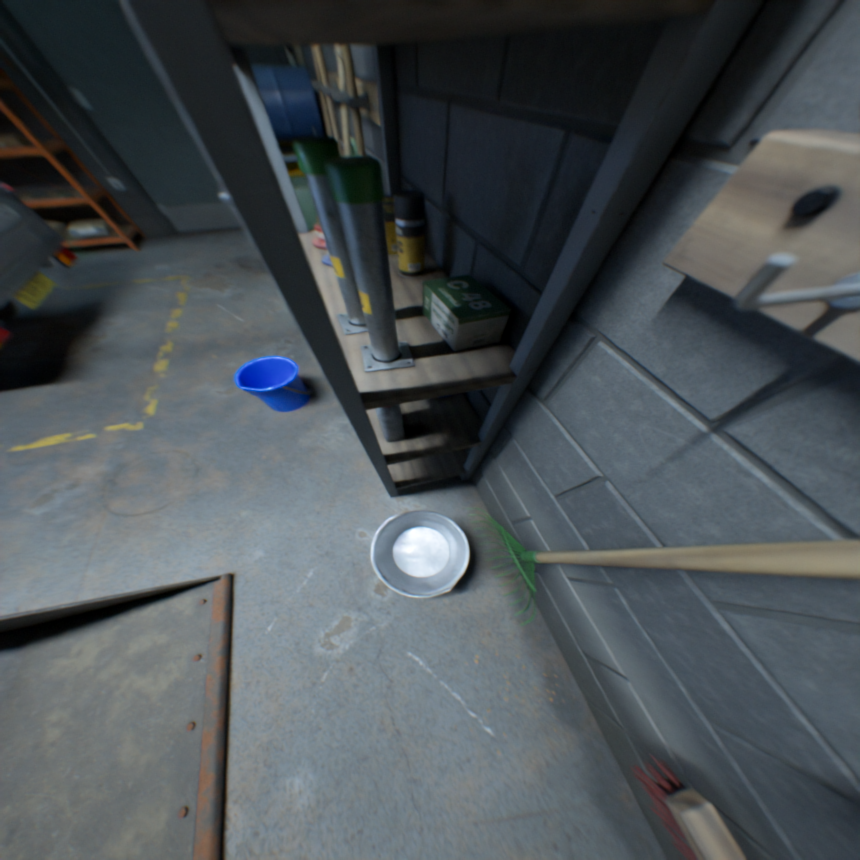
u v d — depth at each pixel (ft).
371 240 1.098
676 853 2.012
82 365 5.684
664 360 1.003
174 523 3.754
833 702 0.857
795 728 0.981
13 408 4.991
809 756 0.967
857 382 0.628
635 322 1.058
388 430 2.467
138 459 4.352
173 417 4.858
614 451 1.362
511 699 2.720
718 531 1.018
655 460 1.167
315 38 1.310
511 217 1.521
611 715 2.287
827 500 0.731
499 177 1.509
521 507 2.680
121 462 4.321
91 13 6.054
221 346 6.046
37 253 5.214
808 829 1.051
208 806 2.254
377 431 2.807
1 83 6.242
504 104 1.340
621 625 1.760
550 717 2.645
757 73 0.620
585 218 0.966
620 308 1.097
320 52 3.602
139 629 2.962
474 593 3.257
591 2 0.526
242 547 3.568
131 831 2.189
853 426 0.653
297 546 3.574
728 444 0.915
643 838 2.235
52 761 2.408
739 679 1.122
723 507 0.976
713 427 0.940
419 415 2.931
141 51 6.589
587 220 0.961
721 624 1.120
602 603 1.882
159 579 3.352
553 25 0.785
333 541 3.609
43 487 4.073
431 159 2.159
